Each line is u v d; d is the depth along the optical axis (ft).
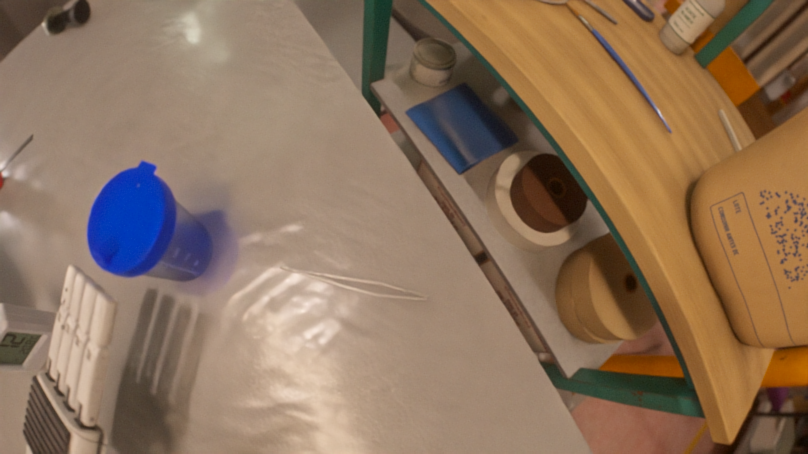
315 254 0.860
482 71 2.459
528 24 1.027
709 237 0.745
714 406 0.692
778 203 0.479
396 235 0.906
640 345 3.600
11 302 0.610
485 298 0.882
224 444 0.663
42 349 0.555
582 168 0.928
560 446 0.766
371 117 1.014
